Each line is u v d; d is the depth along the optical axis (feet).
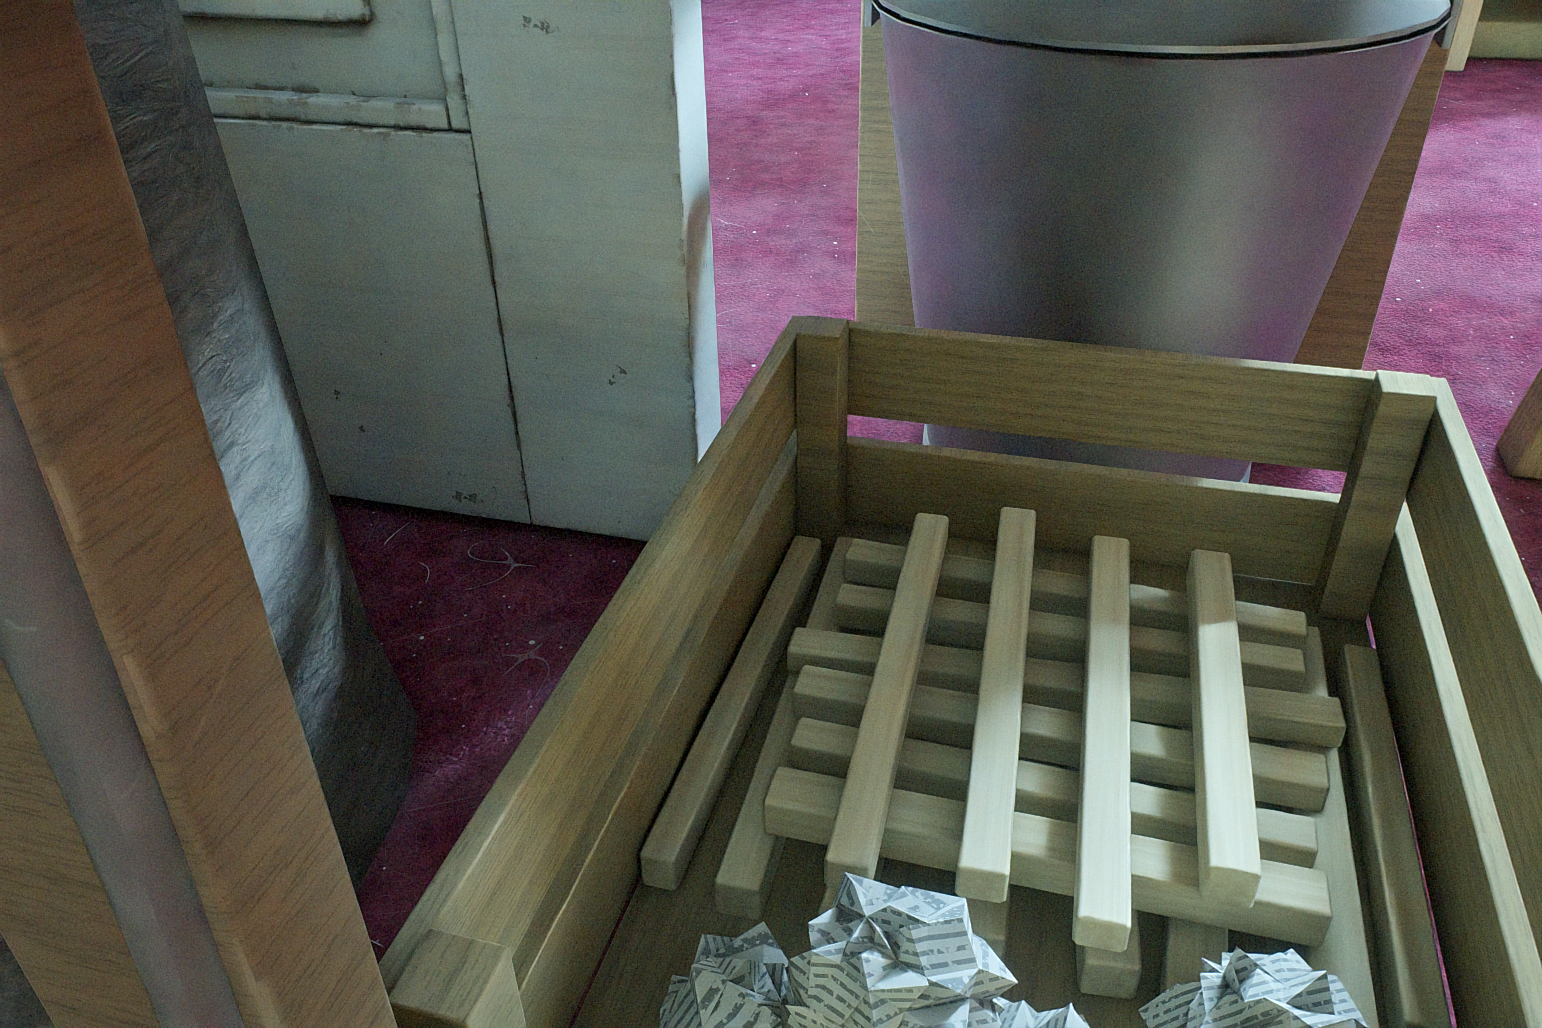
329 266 1.980
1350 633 1.713
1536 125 4.197
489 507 2.169
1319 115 1.629
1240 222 1.712
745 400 1.592
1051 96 1.642
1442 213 3.484
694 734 1.512
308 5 1.758
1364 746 1.454
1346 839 1.338
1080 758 1.357
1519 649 1.163
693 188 1.785
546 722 1.084
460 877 0.939
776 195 3.732
